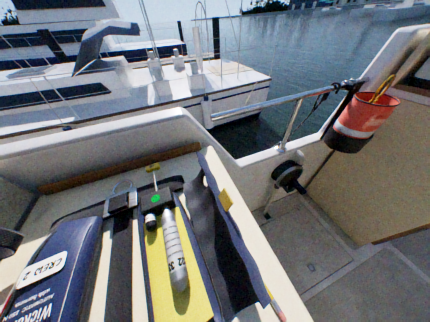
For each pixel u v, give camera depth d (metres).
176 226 0.242
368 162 0.750
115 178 0.370
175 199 0.302
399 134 0.615
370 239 0.856
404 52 0.539
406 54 0.551
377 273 0.841
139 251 0.248
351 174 0.846
